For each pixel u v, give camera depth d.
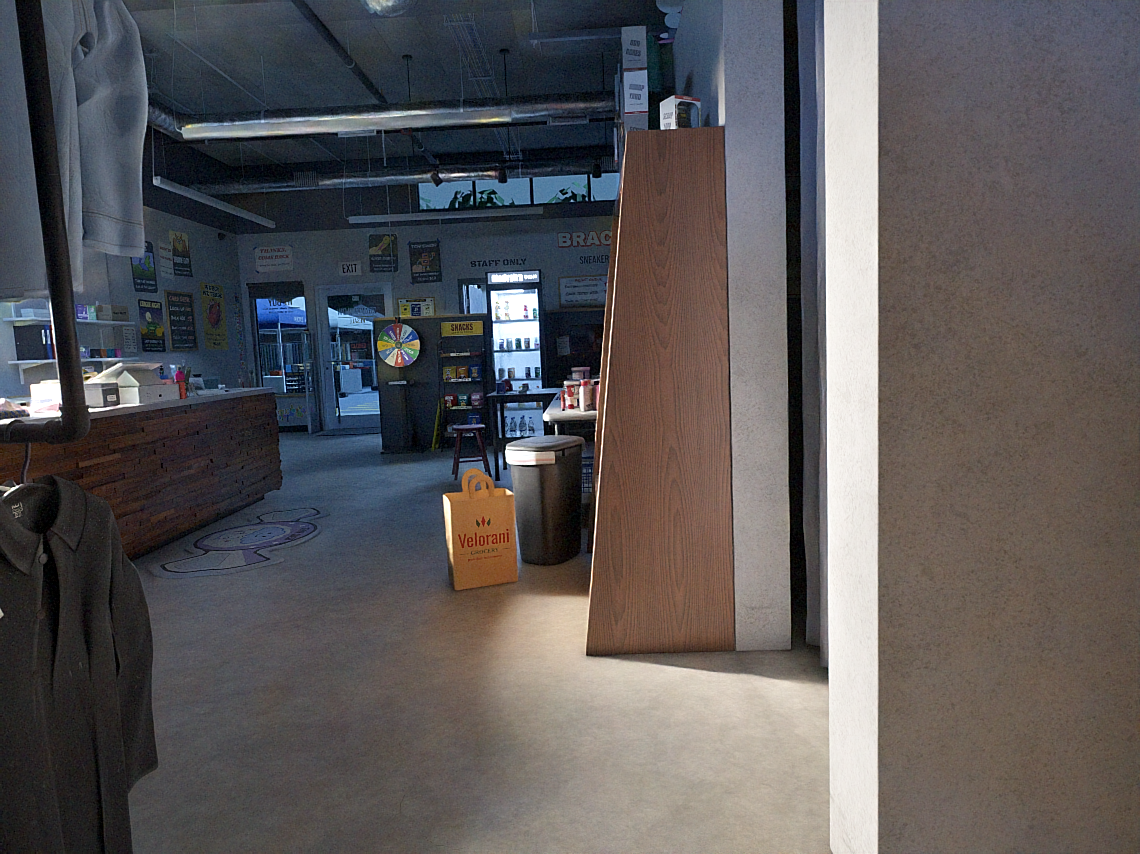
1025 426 1.201
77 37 1.248
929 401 1.202
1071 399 1.194
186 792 1.870
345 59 5.931
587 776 1.863
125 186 1.308
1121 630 1.232
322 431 10.798
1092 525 1.215
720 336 2.456
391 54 6.861
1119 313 1.177
